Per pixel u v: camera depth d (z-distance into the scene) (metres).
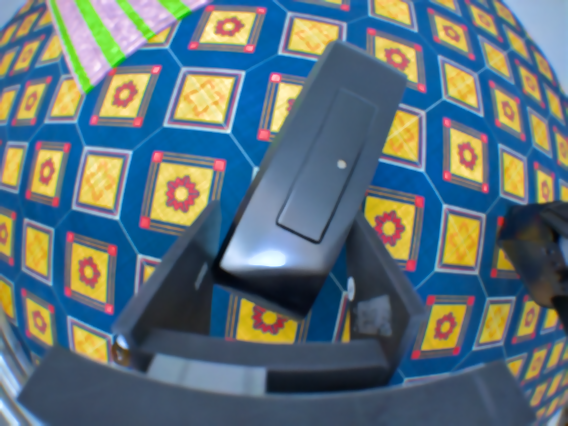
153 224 0.171
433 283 0.177
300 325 0.171
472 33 0.196
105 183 0.171
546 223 0.123
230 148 0.176
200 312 0.086
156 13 0.177
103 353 0.162
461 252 0.179
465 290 0.178
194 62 0.179
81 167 0.170
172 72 0.178
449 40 0.193
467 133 0.186
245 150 0.176
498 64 0.196
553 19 0.142
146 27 0.175
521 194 0.186
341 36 0.186
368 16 0.189
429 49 0.190
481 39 0.197
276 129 0.178
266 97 0.179
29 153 0.168
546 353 0.179
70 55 0.171
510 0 0.196
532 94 0.197
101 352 0.162
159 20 0.176
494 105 0.190
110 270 0.167
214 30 0.181
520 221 0.155
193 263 0.081
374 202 0.178
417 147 0.182
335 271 0.174
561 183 0.192
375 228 0.177
